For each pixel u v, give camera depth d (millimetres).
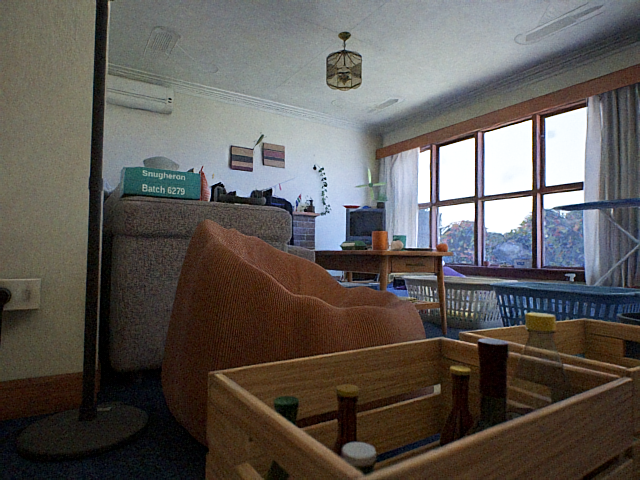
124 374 1329
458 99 5161
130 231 1167
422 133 5839
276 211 1424
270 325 745
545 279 4255
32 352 1002
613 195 3709
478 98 5022
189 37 3798
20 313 991
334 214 6036
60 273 1036
